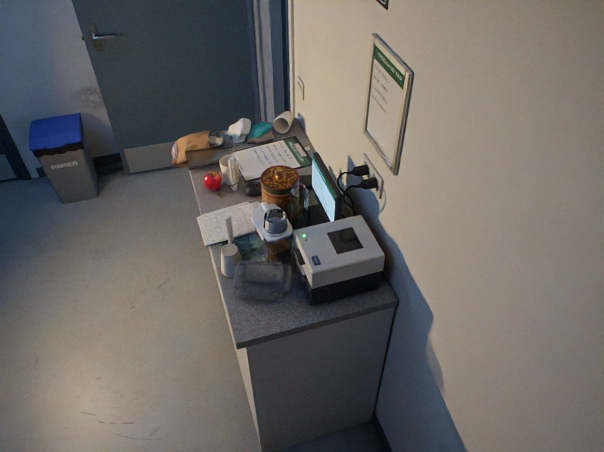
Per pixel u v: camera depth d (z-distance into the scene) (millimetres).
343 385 2033
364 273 1656
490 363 1242
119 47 3005
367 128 1644
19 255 3113
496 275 1133
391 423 2121
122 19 2903
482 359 1275
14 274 3008
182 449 2288
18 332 2726
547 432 1080
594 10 739
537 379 1072
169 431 2346
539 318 1020
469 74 1063
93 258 3092
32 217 3347
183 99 3342
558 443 1051
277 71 3755
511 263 1069
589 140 800
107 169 3694
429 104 1247
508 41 928
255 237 1923
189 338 2693
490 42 976
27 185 3575
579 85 795
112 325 2753
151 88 3231
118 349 2649
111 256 3103
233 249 1740
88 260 3081
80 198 3440
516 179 993
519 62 912
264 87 3495
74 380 2528
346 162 1935
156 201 3449
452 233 1280
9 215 3362
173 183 3580
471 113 1087
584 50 771
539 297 1005
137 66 3111
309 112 2264
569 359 961
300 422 2147
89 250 3139
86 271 3021
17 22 2931
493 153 1045
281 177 1847
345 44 1682
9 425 2370
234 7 3025
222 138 2317
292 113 2502
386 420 2180
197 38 3092
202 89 3330
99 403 2443
